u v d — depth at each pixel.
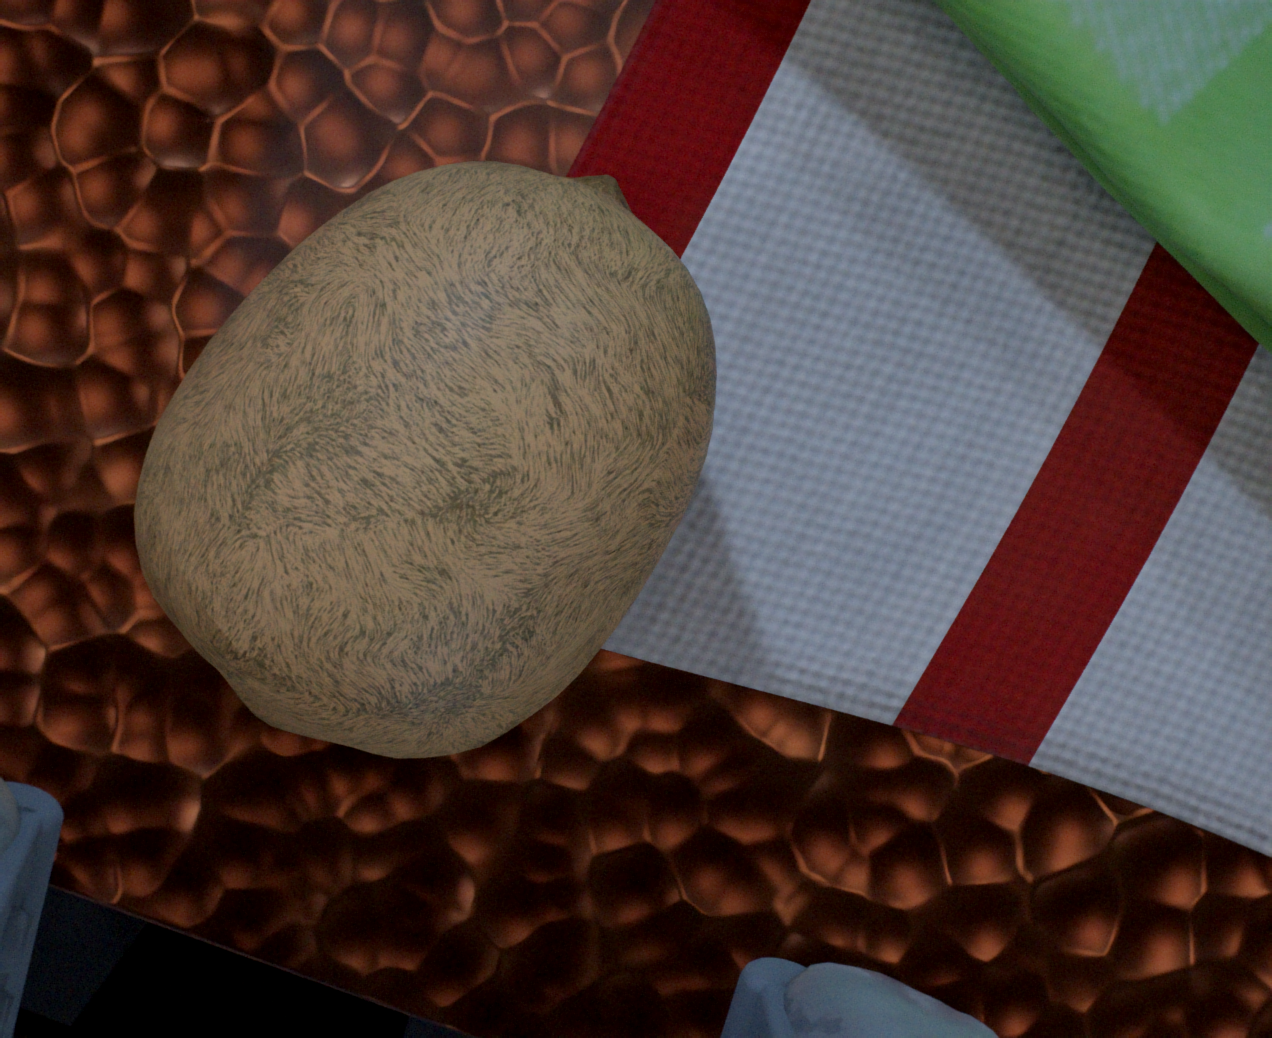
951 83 0.258
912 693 0.261
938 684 0.261
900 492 0.260
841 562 0.261
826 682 0.261
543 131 0.259
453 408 0.212
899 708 0.262
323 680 0.217
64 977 1.290
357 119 0.259
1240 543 0.261
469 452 0.212
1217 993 0.265
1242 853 0.265
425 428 0.212
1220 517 0.261
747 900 0.264
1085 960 0.265
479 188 0.221
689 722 0.263
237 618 0.216
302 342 0.217
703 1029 0.265
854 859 0.264
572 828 0.263
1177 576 0.261
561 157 0.259
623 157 0.258
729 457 0.260
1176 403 0.260
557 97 0.259
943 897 0.264
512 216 0.217
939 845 0.264
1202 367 0.260
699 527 0.260
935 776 0.264
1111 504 0.261
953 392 0.260
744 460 0.260
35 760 0.262
